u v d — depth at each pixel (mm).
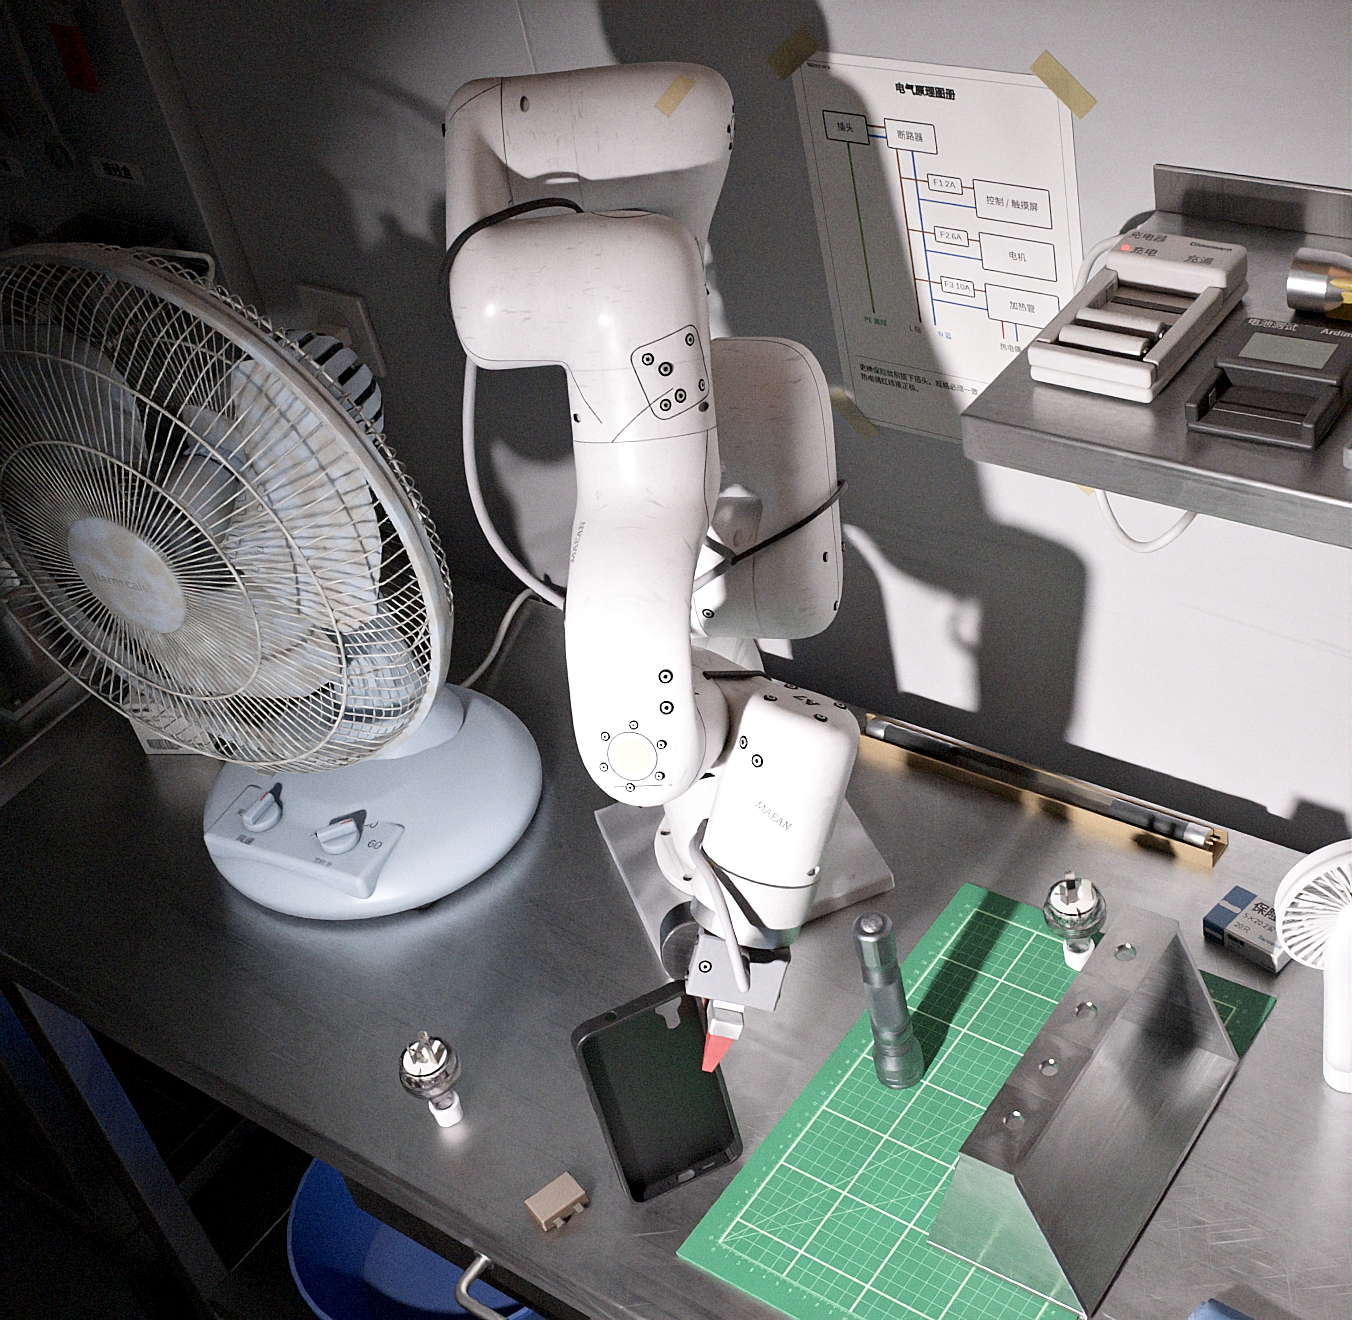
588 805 1646
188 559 1454
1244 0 1141
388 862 1579
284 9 1656
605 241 1140
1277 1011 1357
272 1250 2116
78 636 1598
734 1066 1412
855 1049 1399
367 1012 1519
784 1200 1316
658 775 1156
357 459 1282
